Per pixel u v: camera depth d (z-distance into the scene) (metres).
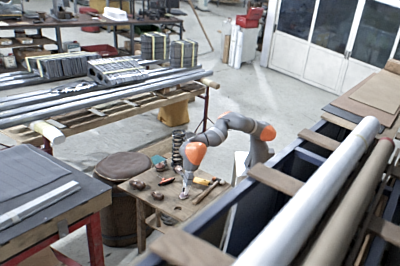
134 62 3.226
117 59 3.143
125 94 2.965
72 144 3.312
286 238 0.882
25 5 6.475
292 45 6.928
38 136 2.409
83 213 1.653
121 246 2.462
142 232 2.366
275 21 6.852
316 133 1.739
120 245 2.452
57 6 4.362
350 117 2.053
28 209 1.466
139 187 2.045
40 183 1.642
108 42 5.984
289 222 0.932
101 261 1.891
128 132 3.752
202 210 1.074
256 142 2.743
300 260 0.945
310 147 2.021
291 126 5.050
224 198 1.133
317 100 6.353
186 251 0.887
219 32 8.812
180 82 3.567
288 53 7.023
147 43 3.653
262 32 8.236
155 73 3.490
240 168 2.752
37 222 1.457
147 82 3.259
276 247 0.843
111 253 2.399
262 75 6.740
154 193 2.041
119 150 3.433
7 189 1.560
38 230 1.463
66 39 5.575
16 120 2.227
